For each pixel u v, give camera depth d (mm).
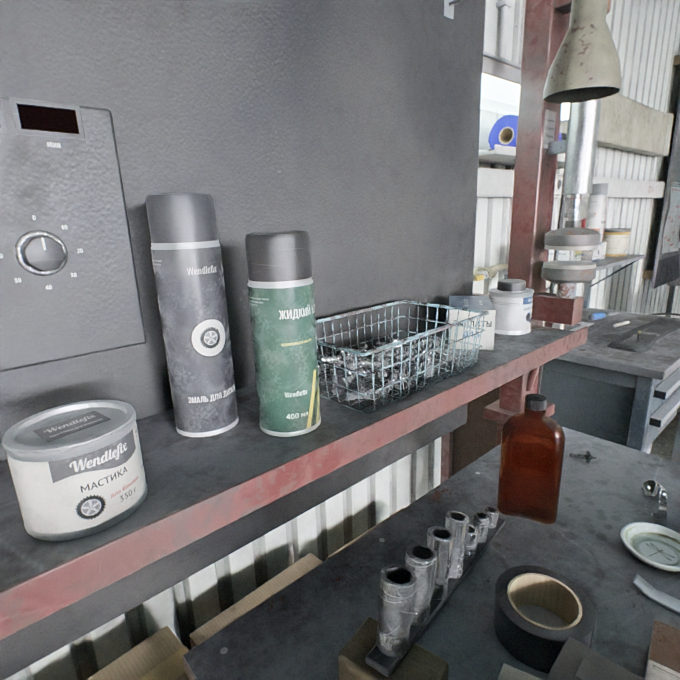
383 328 767
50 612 281
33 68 398
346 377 509
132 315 469
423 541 708
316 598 609
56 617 494
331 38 596
